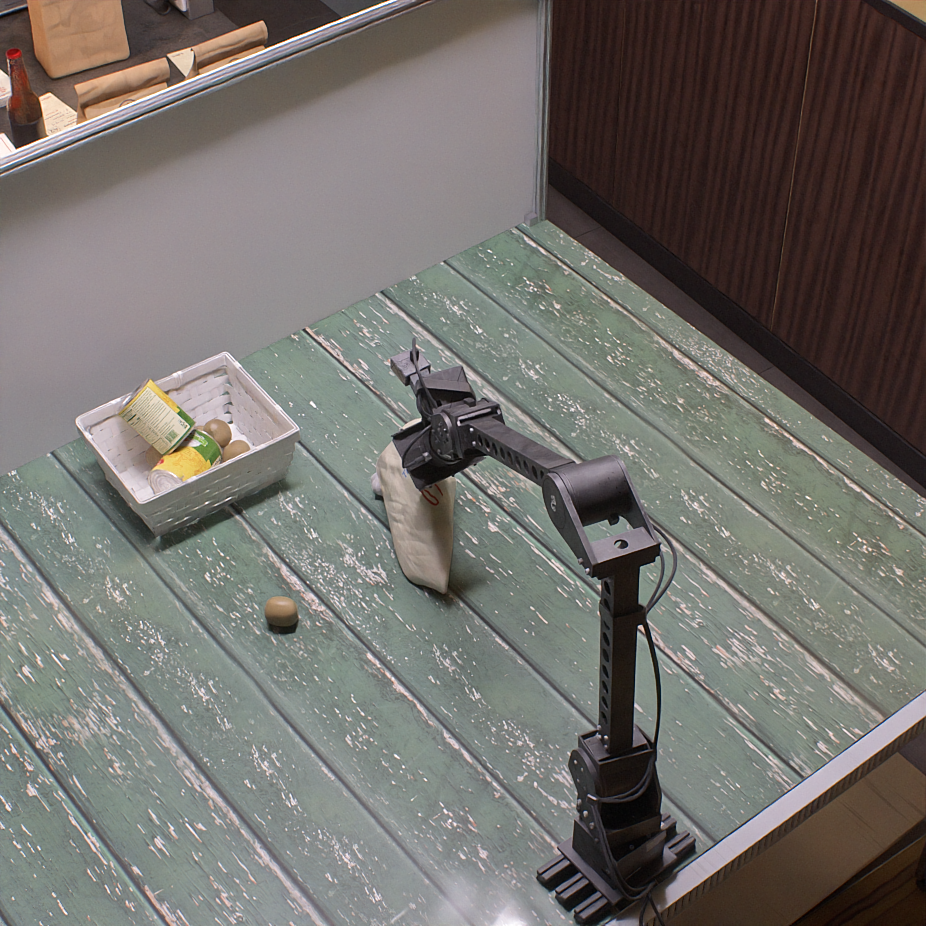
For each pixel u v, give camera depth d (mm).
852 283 3844
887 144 3566
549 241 3255
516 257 3222
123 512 2765
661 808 2362
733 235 4144
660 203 4346
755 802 2367
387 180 3007
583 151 4543
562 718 2472
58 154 2520
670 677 2523
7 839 2329
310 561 2689
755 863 2954
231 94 2687
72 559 2694
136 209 2696
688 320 4336
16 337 2686
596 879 2253
